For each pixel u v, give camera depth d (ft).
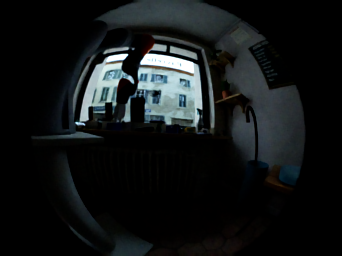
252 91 1.588
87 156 1.499
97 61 1.710
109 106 1.969
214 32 1.626
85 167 1.477
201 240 0.632
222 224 0.928
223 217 1.157
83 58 0.265
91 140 0.355
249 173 1.219
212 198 2.102
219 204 1.728
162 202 2.077
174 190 2.194
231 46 1.566
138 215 1.419
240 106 2.217
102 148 1.735
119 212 1.333
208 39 2.347
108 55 2.146
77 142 0.271
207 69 2.942
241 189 1.317
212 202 1.903
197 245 0.510
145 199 2.140
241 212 0.974
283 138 0.658
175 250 0.447
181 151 2.174
